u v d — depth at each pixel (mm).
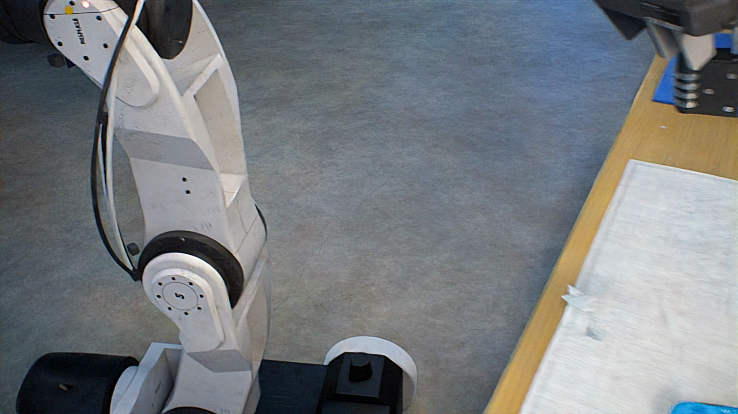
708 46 514
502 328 1715
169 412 1098
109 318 1782
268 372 1390
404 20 3597
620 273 703
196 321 917
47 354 1199
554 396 575
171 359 1238
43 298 1853
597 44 3252
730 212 787
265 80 3007
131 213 2179
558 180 2274
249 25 3596
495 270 1901
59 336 1732
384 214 2138
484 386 1564
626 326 640
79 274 1934
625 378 589
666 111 1001
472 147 2471
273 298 1829
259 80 3009
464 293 1826
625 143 927
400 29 3488
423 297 1817
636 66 3027
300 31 3502
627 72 2977
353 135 2569
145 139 801
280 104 2804
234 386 1052
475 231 2052
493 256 1952
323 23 3591
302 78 3014
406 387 1426
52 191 2299
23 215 2186
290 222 2116
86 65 740
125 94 753
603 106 2713
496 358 1633
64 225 2134
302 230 2079
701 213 787
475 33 3413
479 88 2881
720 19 442
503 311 1765
